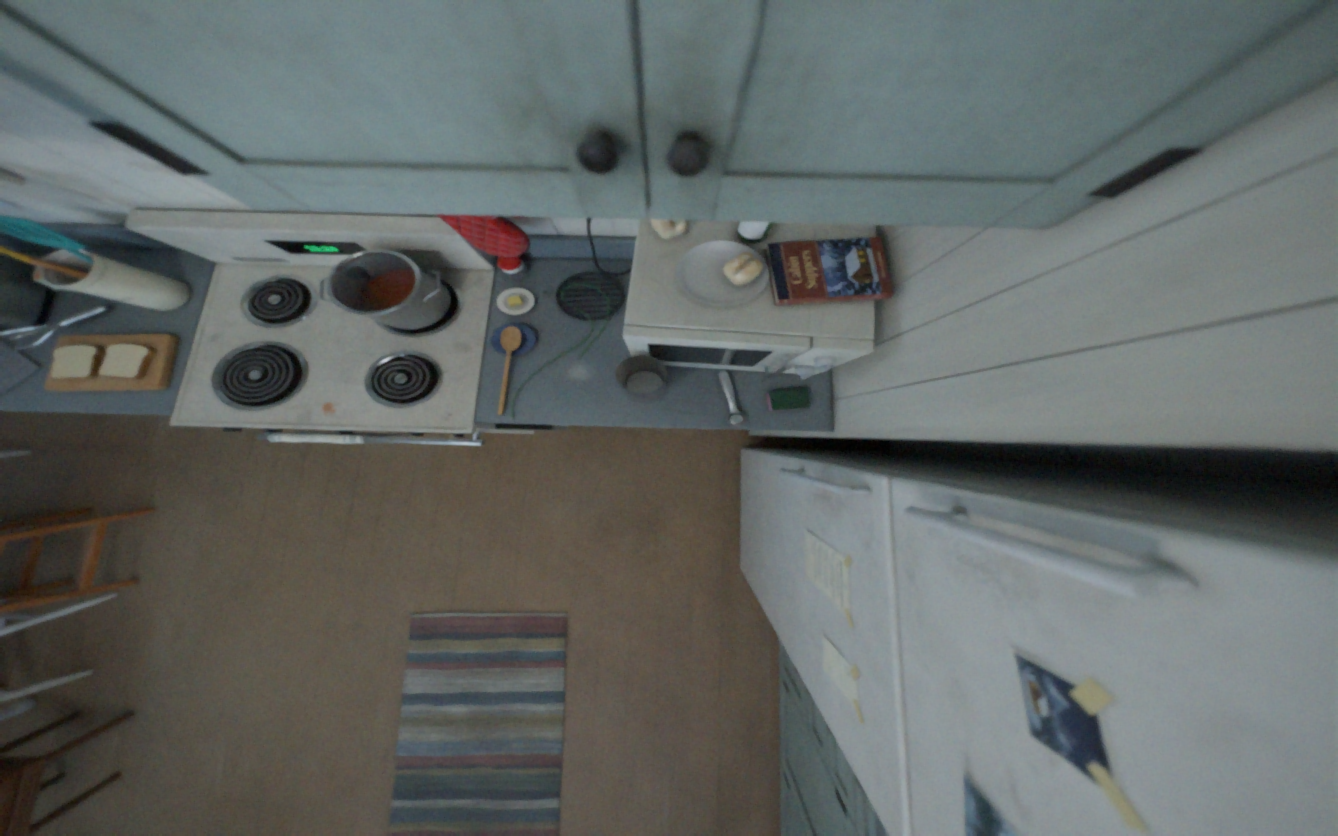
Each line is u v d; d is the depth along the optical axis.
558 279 0.948
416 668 1.593
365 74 0.247
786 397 0.861
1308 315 0.234
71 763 1.532
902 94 0.252
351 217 0.796
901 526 0.549
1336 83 0.227
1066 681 0.319
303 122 0.288
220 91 0.263
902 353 0.637
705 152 0.276
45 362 0.905
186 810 1.503
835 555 0.748
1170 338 0.297
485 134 0.295
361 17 0.213
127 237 0.908
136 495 1.727
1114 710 0.286
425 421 0.885
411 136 0.299
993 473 0.674
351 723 1.560
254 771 1.528
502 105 0.268
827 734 1.069
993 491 0.431
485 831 1.487
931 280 0.574
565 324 0.926
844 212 0.376
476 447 1.770
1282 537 0.249
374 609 1.640
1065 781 0.317
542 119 0.279
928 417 0.567
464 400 0.894
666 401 0.891
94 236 0.907
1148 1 0.195
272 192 0.367
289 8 0.209
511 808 1.502
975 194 0.343
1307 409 0.232
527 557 1.681
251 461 1.756
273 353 0.922
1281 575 0.212
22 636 1.618
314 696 1.578
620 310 0.933
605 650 1.613
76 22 0.219
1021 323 0.424
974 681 0.412
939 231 0.562
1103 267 0.346
